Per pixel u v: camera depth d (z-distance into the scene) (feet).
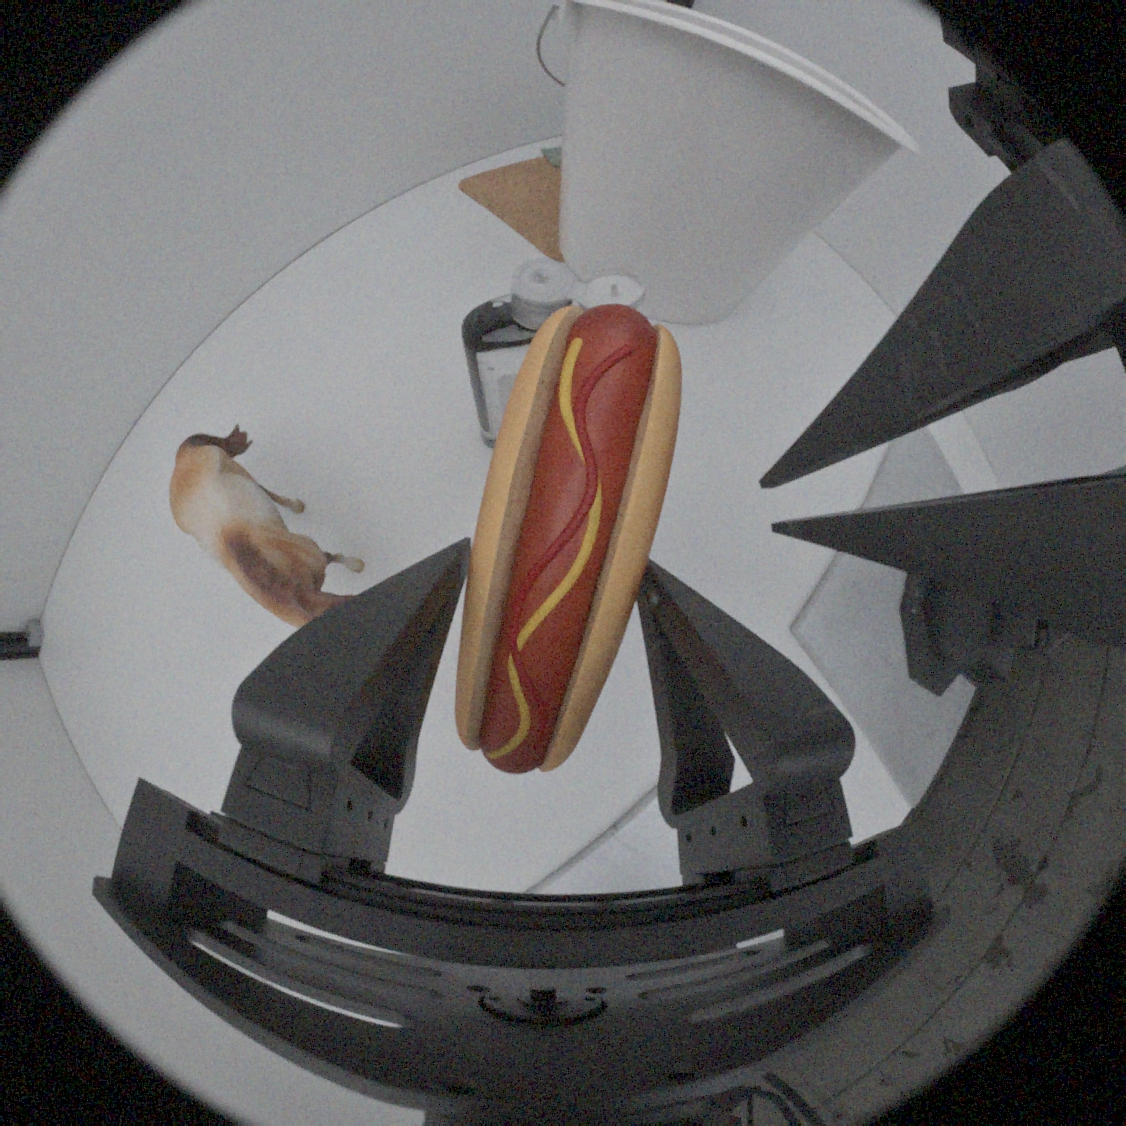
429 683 0.293
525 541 0.323
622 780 0.865
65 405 0.487
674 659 0.313
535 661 0.326
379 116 0.655
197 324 0.827
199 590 0.810
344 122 0.598
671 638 0.295
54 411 0.452
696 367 1.035
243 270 0.827
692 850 0.208
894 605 0.970
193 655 0.782
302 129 0.525
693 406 1.014
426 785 0.818
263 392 0.901
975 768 1.645
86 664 0.688
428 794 0.815
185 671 0.770
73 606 0.705
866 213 0.959
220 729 0.763
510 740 0.346
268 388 0.904
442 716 0.848
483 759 0.842
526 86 0.820
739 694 0.196
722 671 0.217
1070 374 0.493
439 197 1.059
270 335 0.926
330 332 0.945
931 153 0.441
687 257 0.742
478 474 0.930
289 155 0.582
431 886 0.173
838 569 0.958
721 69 0.238
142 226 0.378
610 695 0.892
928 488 1.060
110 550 0.769
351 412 0.920
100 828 0.491
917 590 0.953
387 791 0.241
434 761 0.829
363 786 0.172
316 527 0.874
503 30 0.495
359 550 0.878
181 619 0.790
